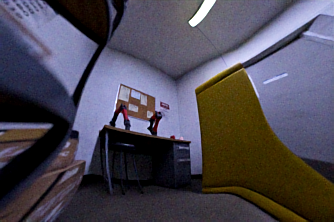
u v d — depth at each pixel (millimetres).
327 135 1103
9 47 99
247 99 766
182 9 1298
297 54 1360
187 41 2054
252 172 578
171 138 1622
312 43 1338
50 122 214
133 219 465
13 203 340
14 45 101
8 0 667
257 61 1610
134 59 2389
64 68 951
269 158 530
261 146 569
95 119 1437
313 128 1136
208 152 1063
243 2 1345
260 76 1525
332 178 1067
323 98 1164
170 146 1701
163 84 2902
